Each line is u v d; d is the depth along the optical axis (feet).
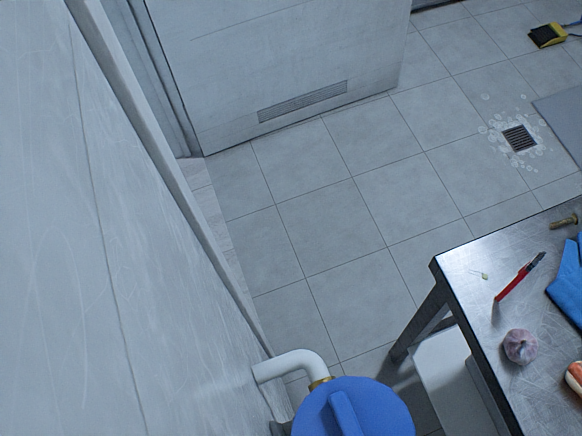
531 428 2.222
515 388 2.315
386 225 5.923
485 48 7.138
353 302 5.528
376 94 6.838
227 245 5.950
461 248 2.672
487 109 6.609
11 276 0.308
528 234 2.678
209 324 1.203
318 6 4.998
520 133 6.396
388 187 6.154
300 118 6.631
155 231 0.925
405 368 5.157
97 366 0.402
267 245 5.914
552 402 2.266
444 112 6.626
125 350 0.493
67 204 0.473
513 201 5.948
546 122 6.435
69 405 0.322
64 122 0.554
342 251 5.813
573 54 7.011
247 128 6.365
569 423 2.212
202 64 5.089
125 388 0.449
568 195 5.931
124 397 0.437
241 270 5.794
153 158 1.305
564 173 6.078
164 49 4.705
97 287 0.479
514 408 2.272
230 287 2.358
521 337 2.300
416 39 7.291
